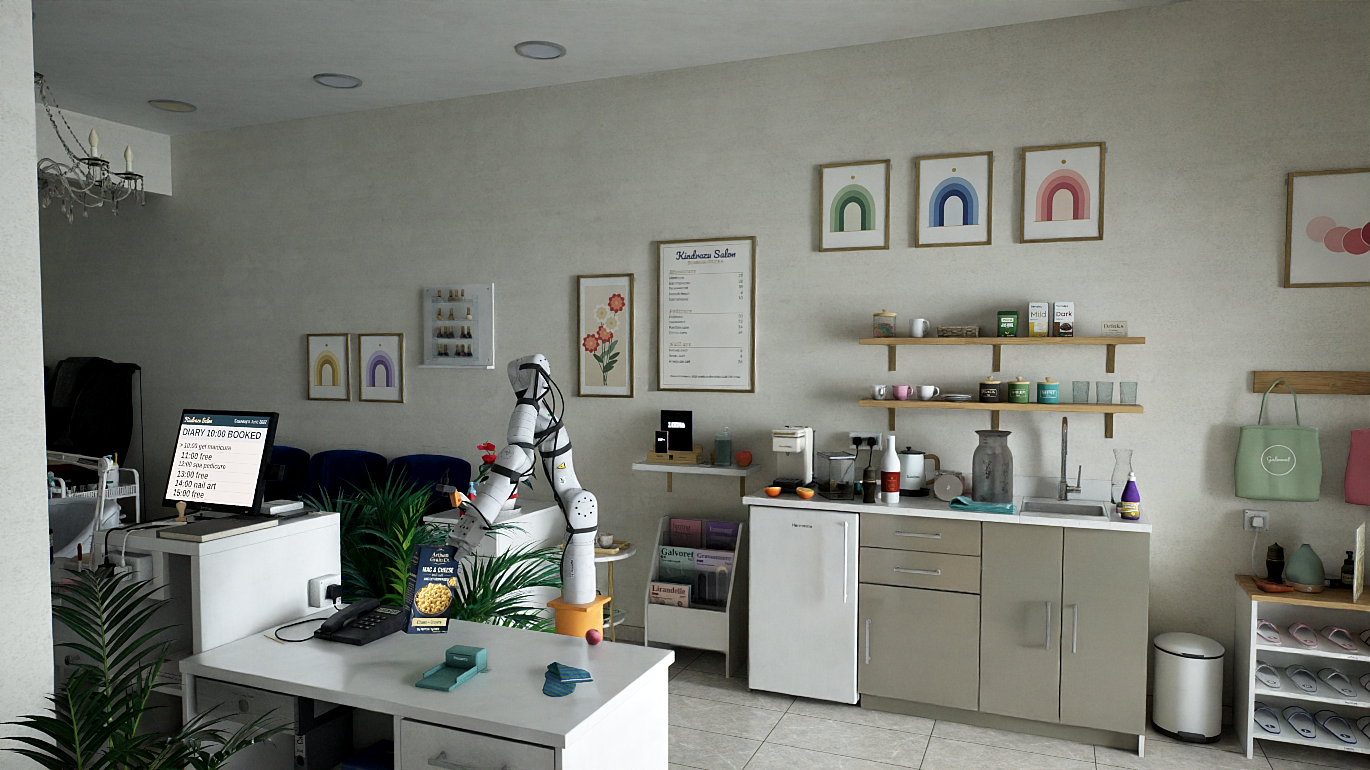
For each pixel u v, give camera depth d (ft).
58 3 11.923
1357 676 11.304
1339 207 11.187
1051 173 12.453
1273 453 11.395
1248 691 10.927
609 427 15.375
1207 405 11.877
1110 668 10.989
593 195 15.298
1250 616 10.907
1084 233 12.325
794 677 12.555
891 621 12.010
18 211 5.514
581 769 6.094
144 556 7.745
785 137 13.946
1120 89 12.112
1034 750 11.141
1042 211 12.520
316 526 8.563
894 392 13.007
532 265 15.830
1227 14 11.595
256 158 18.263
